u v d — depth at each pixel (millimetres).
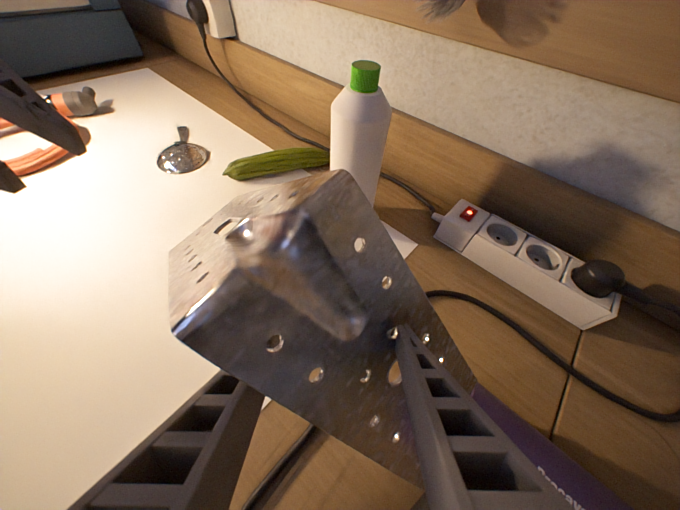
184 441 53
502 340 284
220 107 572
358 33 374
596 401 252
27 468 197
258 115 560
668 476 219
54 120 90
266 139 503
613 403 252
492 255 321
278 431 222
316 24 411
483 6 255
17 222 341
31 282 290
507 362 269
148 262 316
